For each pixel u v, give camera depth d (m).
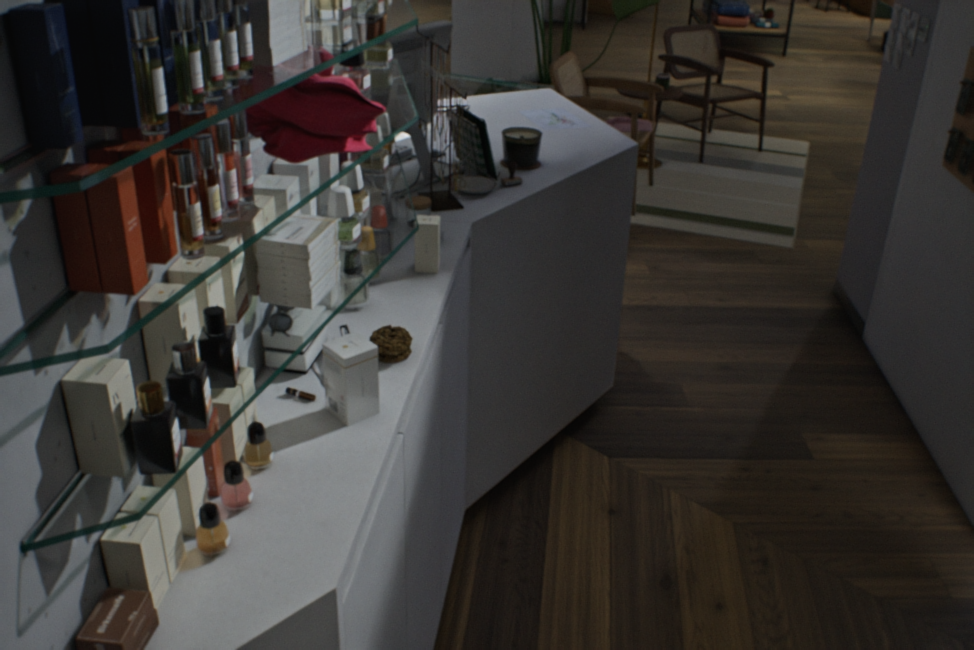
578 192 2.700
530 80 6.092
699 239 4.754
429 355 1.830
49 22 0.839
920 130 3.363
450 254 2.126
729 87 6.085
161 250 1.042
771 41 9.504
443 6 10.698
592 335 3.071
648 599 2.514
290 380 1.631
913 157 3.418
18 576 0.932
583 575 2.590
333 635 1.224
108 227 0.945
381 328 1.710
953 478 2.963
